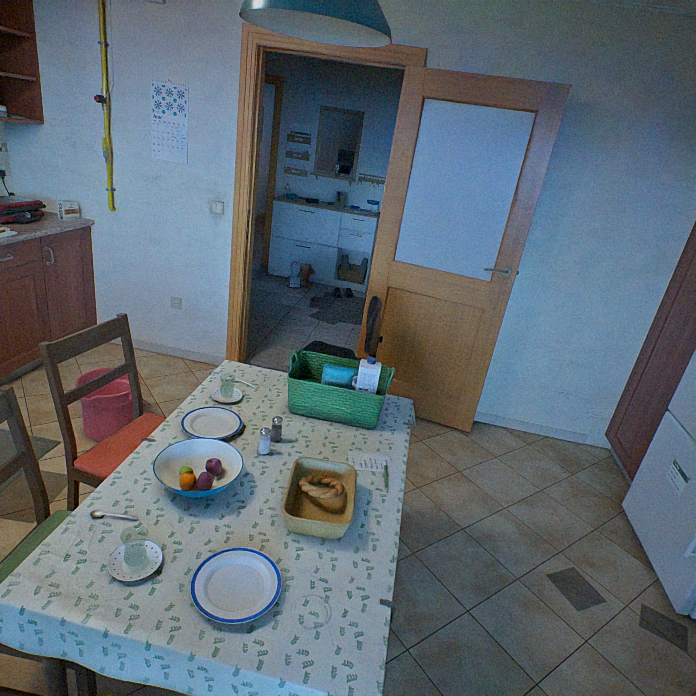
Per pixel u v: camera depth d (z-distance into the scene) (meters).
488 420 3.404
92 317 3.598
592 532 2.541
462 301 2.967
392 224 2.954
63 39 2.948
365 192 5.717
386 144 5.483
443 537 2.355
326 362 1.912
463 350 3.077
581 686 1.777
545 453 3.167
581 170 2.734
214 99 2.928
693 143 2.596
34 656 1.234
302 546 1.213
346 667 0.955
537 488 2.816
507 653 1.855
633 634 2.011
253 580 1.097
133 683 1.571
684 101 2.534
